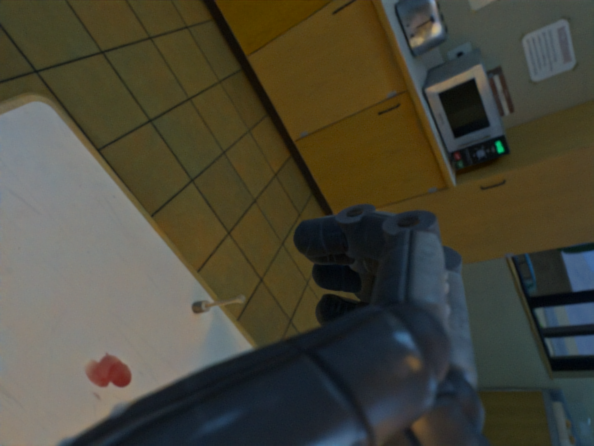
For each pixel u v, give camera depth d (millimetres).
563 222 2070
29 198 461
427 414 64
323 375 55
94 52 1472
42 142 490
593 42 2047
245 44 2125
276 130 2449
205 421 51
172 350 569
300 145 2365
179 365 572
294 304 2129
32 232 454
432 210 2303
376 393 55
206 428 50
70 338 459
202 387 55
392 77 1955
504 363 3579
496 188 2092
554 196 2009
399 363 57
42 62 1292
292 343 62
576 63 2123
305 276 2294
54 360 439
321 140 2296
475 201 2176
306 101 2190
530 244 2208
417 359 58
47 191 480
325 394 54
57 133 509
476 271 3115
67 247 483
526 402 3549
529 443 3267
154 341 549
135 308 537
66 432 431
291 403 53
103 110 1439
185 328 598
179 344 582
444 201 2242
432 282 73
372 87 2018
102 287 507
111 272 522
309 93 2157
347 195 2452
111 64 1525
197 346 608
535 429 3331
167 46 1815
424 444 61
